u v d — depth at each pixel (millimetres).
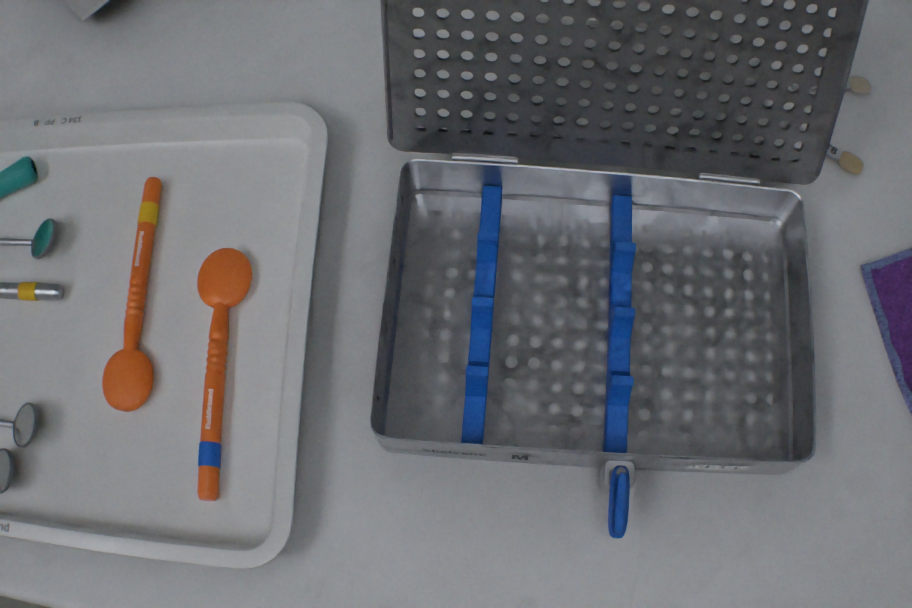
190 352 433
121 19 519
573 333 434
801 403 402
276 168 469
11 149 479
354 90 490
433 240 454
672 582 390
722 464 386
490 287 431
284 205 461
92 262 453
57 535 382
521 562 396
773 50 367
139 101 494
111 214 463
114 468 412
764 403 418
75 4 487
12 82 507
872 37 500
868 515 396
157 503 405
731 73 379
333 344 436
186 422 420
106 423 420
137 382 418
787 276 440
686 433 415
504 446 382
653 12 361
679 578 390
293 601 392
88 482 409
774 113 392
